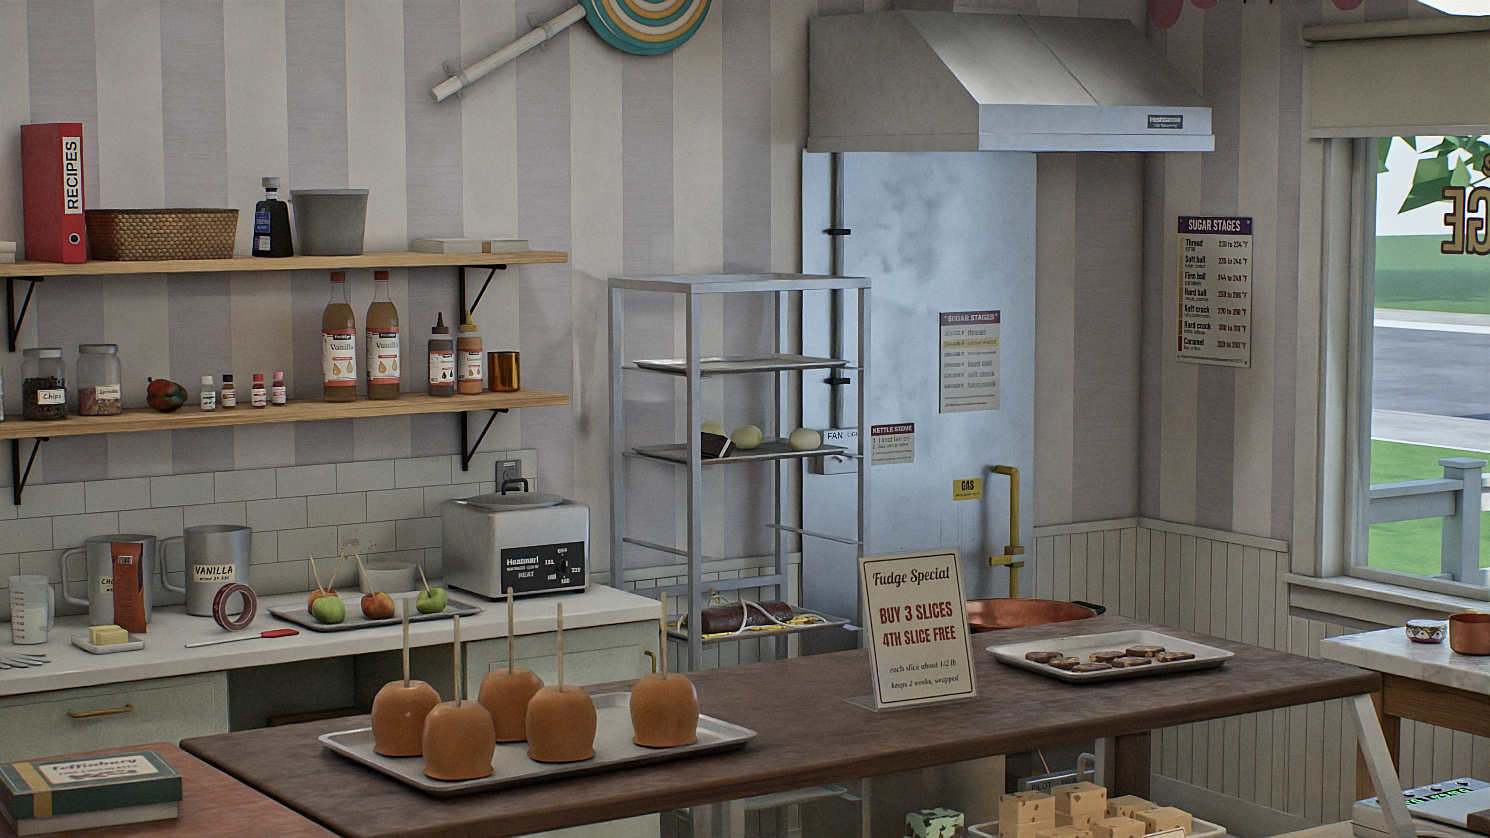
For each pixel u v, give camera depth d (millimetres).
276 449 5763
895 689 2834
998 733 2714
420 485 5967
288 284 5743
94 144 5463
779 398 6457
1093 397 7137
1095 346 7124
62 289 5452
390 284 5886
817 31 6428
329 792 2463
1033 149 5978
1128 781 3395
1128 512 7251
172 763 2585
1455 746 6307
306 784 2495
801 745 2659
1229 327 6904
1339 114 6476
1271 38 6708
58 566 5494
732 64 6361
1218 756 7043
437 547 6007
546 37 5999
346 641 5225
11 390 5409
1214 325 6954
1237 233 6856
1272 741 6860
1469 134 6109
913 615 2861
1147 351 7201
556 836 5570
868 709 2835
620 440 6199
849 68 6318
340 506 5856
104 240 5323
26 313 5413
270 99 5680
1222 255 6910
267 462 5753
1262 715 6884
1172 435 7132
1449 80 6161
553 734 2556
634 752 2615
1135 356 7212
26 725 4879
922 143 6067
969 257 6819
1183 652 3105
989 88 5961
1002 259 6884
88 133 5454
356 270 5834
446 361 5782
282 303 5739
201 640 5218
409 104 5873
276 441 5761
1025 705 2855
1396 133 6305
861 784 6247
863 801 6250
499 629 5424
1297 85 6638
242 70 5637
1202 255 6978
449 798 2438
